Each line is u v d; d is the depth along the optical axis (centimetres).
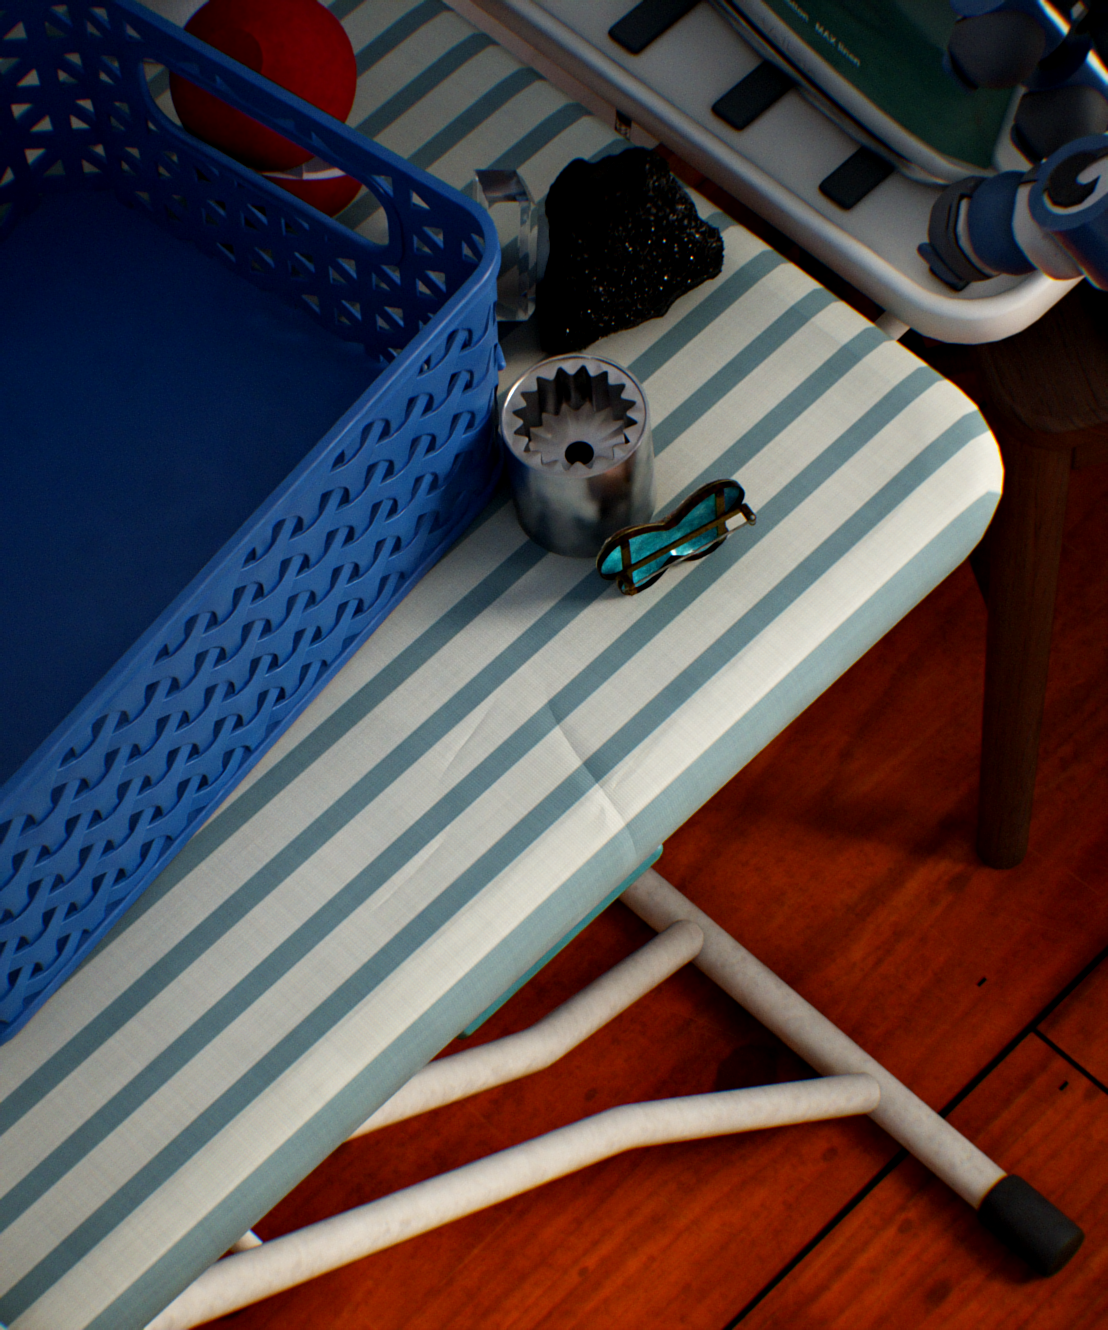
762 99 117.5
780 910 196.3
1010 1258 185.6
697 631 106.6
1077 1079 190.0
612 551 104.5
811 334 111.4
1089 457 163.2
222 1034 101.6
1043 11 83.6
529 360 111.8
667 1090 191.7
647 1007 194.2
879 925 195.3
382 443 100.2
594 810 104.1
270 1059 101.1
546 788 104.5
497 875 103.3
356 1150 191.6
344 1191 190.5
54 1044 101.9
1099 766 198.8
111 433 111.0
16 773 93.0
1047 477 161.9
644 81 118.8
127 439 110.8
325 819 104.6
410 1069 102.5
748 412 110.2
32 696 106.7
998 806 189.9
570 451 107.5
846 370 110.7
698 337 111.7
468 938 102.5
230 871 104.1
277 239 109.9
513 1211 189.1
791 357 111.1
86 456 110.6
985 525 109.3
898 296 112.5
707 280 112.7
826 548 107.6
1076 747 199.5
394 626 107.6
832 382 110.5
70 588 108.4
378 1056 101.3
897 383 110.3
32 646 107.5
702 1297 186.0
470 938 102.5
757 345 111.4
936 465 108.8
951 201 82.9
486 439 106.5
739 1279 186.3
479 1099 192.4
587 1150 169.4
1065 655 202.4
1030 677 178.0
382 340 110.2
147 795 100.4
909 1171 188.4
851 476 108.8
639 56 119.3
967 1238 186.3
